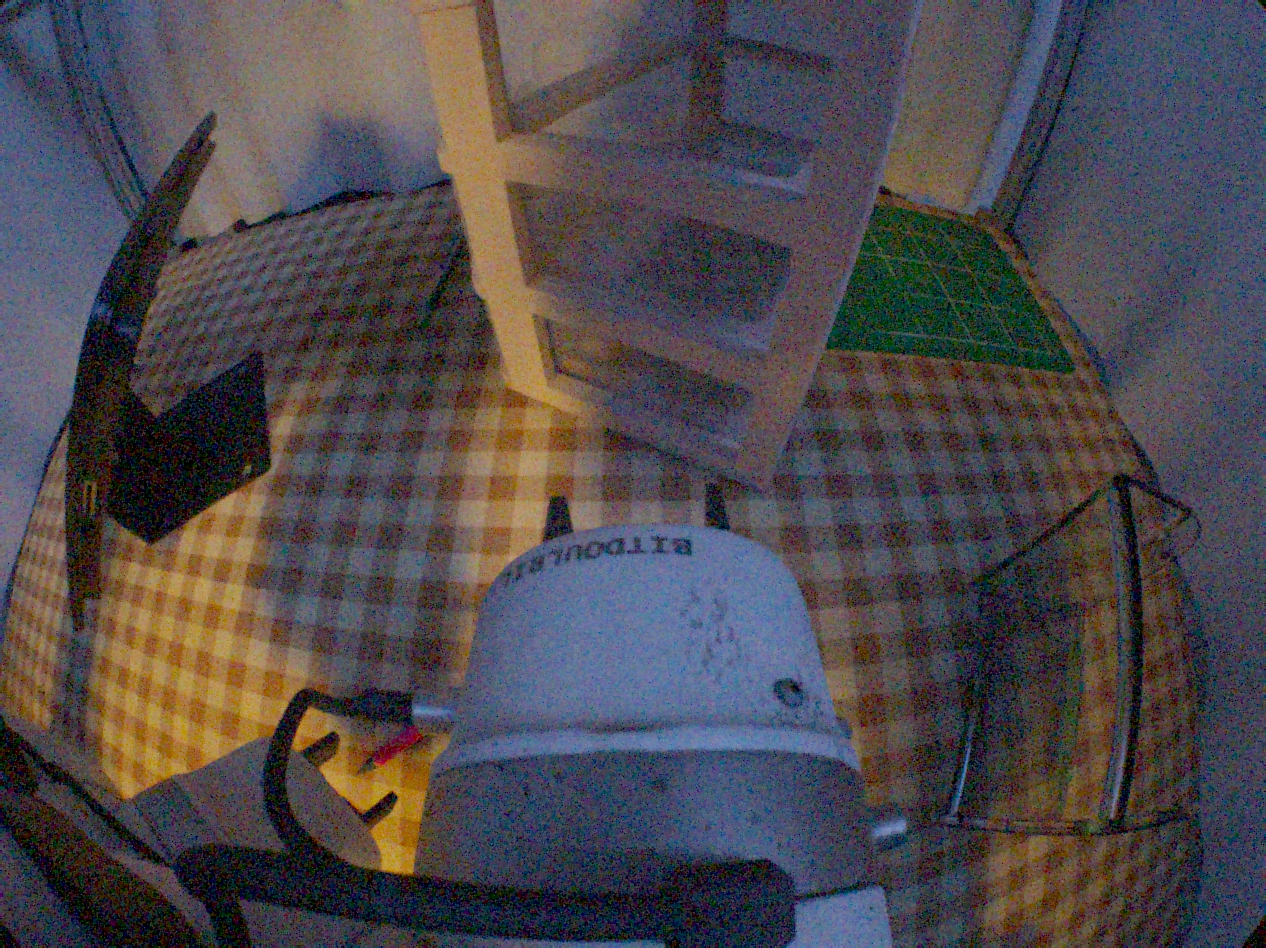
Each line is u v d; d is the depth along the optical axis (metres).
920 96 0.362
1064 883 0.135
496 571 0.253
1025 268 0.411
